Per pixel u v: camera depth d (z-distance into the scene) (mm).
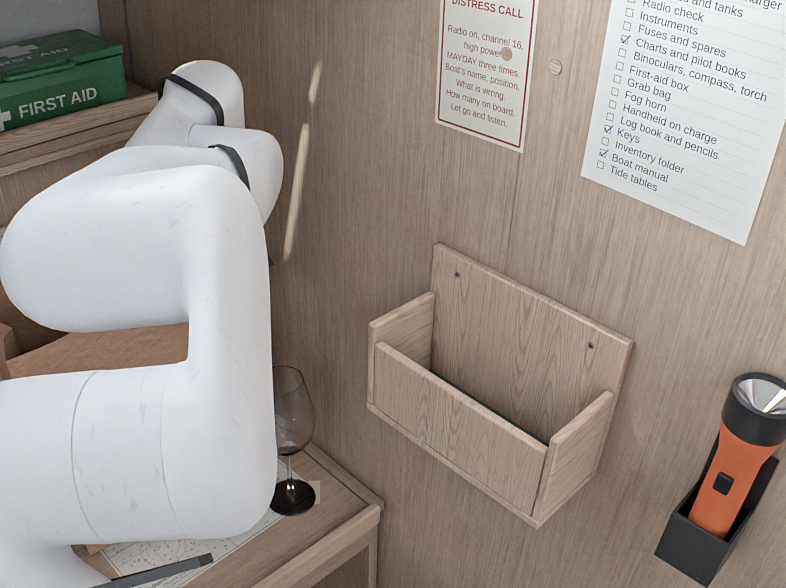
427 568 1014
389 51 693
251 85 887
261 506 317
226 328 319
